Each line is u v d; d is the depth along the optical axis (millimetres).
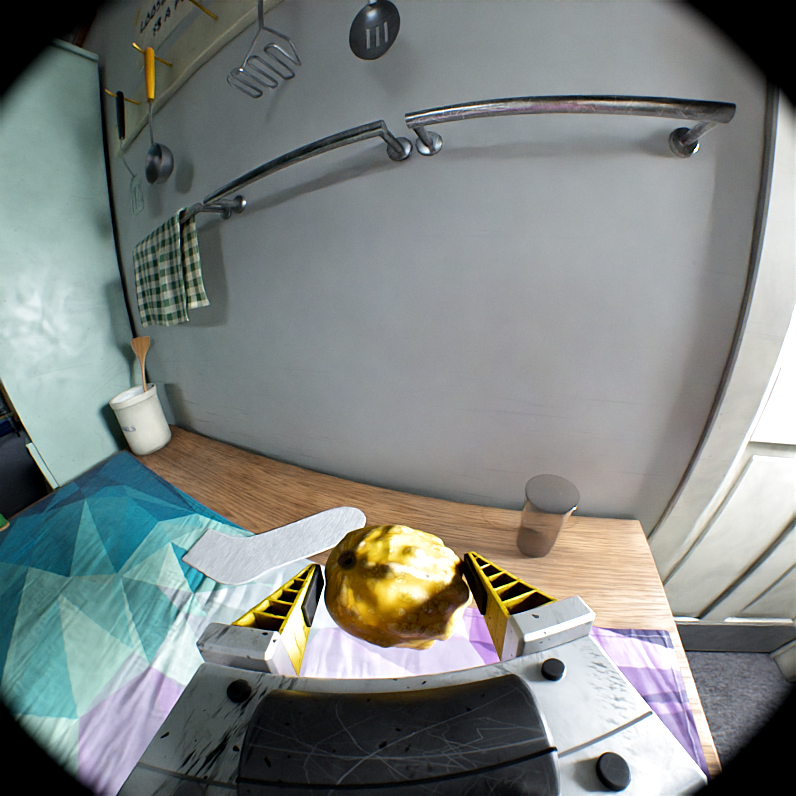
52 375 439
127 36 261
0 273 293
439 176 263
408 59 202
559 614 63
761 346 171
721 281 181
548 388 318
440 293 324
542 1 126
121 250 553
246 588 278
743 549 323
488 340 325
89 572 247
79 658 146
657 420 271
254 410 540
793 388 211
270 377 484
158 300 427
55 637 155
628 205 199
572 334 283
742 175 129
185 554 313
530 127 202
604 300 252
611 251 228
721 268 176
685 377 237
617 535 297
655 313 231
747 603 353
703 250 179
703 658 436
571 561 281
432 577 105
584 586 245
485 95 200
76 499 385
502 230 267
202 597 256
